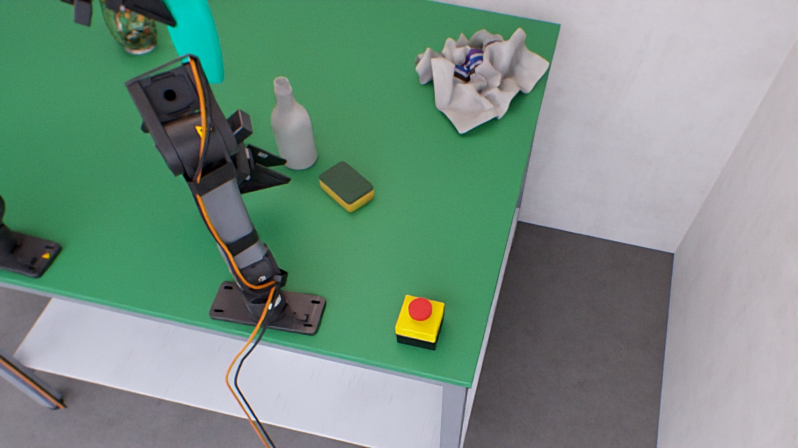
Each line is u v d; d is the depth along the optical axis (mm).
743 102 1746
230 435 1917
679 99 1784
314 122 1376
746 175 1705
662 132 1891
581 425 1980
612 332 2153
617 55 1715
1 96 1371
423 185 1301
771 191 1491
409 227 1246
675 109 1815
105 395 1963
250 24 1529
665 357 2097
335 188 1245
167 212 1238
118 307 1142
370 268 1193
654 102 1811
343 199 1234
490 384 2036
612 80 1783
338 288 1168
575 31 1686
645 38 1657
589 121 1918
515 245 2320
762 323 1358
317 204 1264
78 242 1194
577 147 2013
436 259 1210
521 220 2369
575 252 2316
